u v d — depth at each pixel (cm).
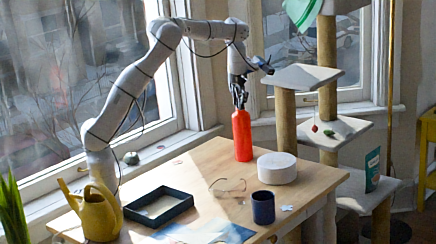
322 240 295.0
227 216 213.5
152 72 203.9
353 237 311.1
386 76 315.5
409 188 345.7
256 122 316.3
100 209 200.3
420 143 332.0
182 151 300.8
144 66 201.4
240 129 246.1
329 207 240.7
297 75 264.4
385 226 300.7
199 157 259.9
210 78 304.4
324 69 269.2
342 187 291.8
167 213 212.2
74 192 256.4
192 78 297.5
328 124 294.0
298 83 254.7
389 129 305.9
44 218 243.4
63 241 249.5
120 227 200.9
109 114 204.0
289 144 274.1
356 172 304.7
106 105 203.9
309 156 332.8
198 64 295.2
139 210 221.5
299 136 283.0
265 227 205.1
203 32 212.2
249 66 233.8
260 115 323.8
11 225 179.4
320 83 254.1
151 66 202.3
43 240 251.4
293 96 266.4
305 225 298.8
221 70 308.0
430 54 325.0
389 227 303.4
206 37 213.7
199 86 299.6
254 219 206.9
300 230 296.7
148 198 225.7
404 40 310.4
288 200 220.6
